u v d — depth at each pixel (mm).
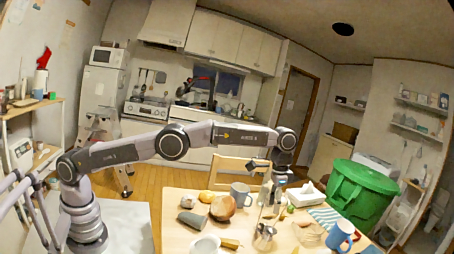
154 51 2397
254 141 435
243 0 1944
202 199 714
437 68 959
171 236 490
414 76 1371
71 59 1502
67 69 1478
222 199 654
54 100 922
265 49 2467
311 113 3393
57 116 1469
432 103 1047
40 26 760
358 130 2521
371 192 921
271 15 2177
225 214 601
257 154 2711
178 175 2273
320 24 1921
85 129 1252
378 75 1990
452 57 557
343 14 1444
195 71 2762
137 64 2382
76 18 1280
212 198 723
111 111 1543
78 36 1480
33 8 556
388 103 1824
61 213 381
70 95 1697
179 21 2068
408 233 1112
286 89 3102
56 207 557
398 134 1634
